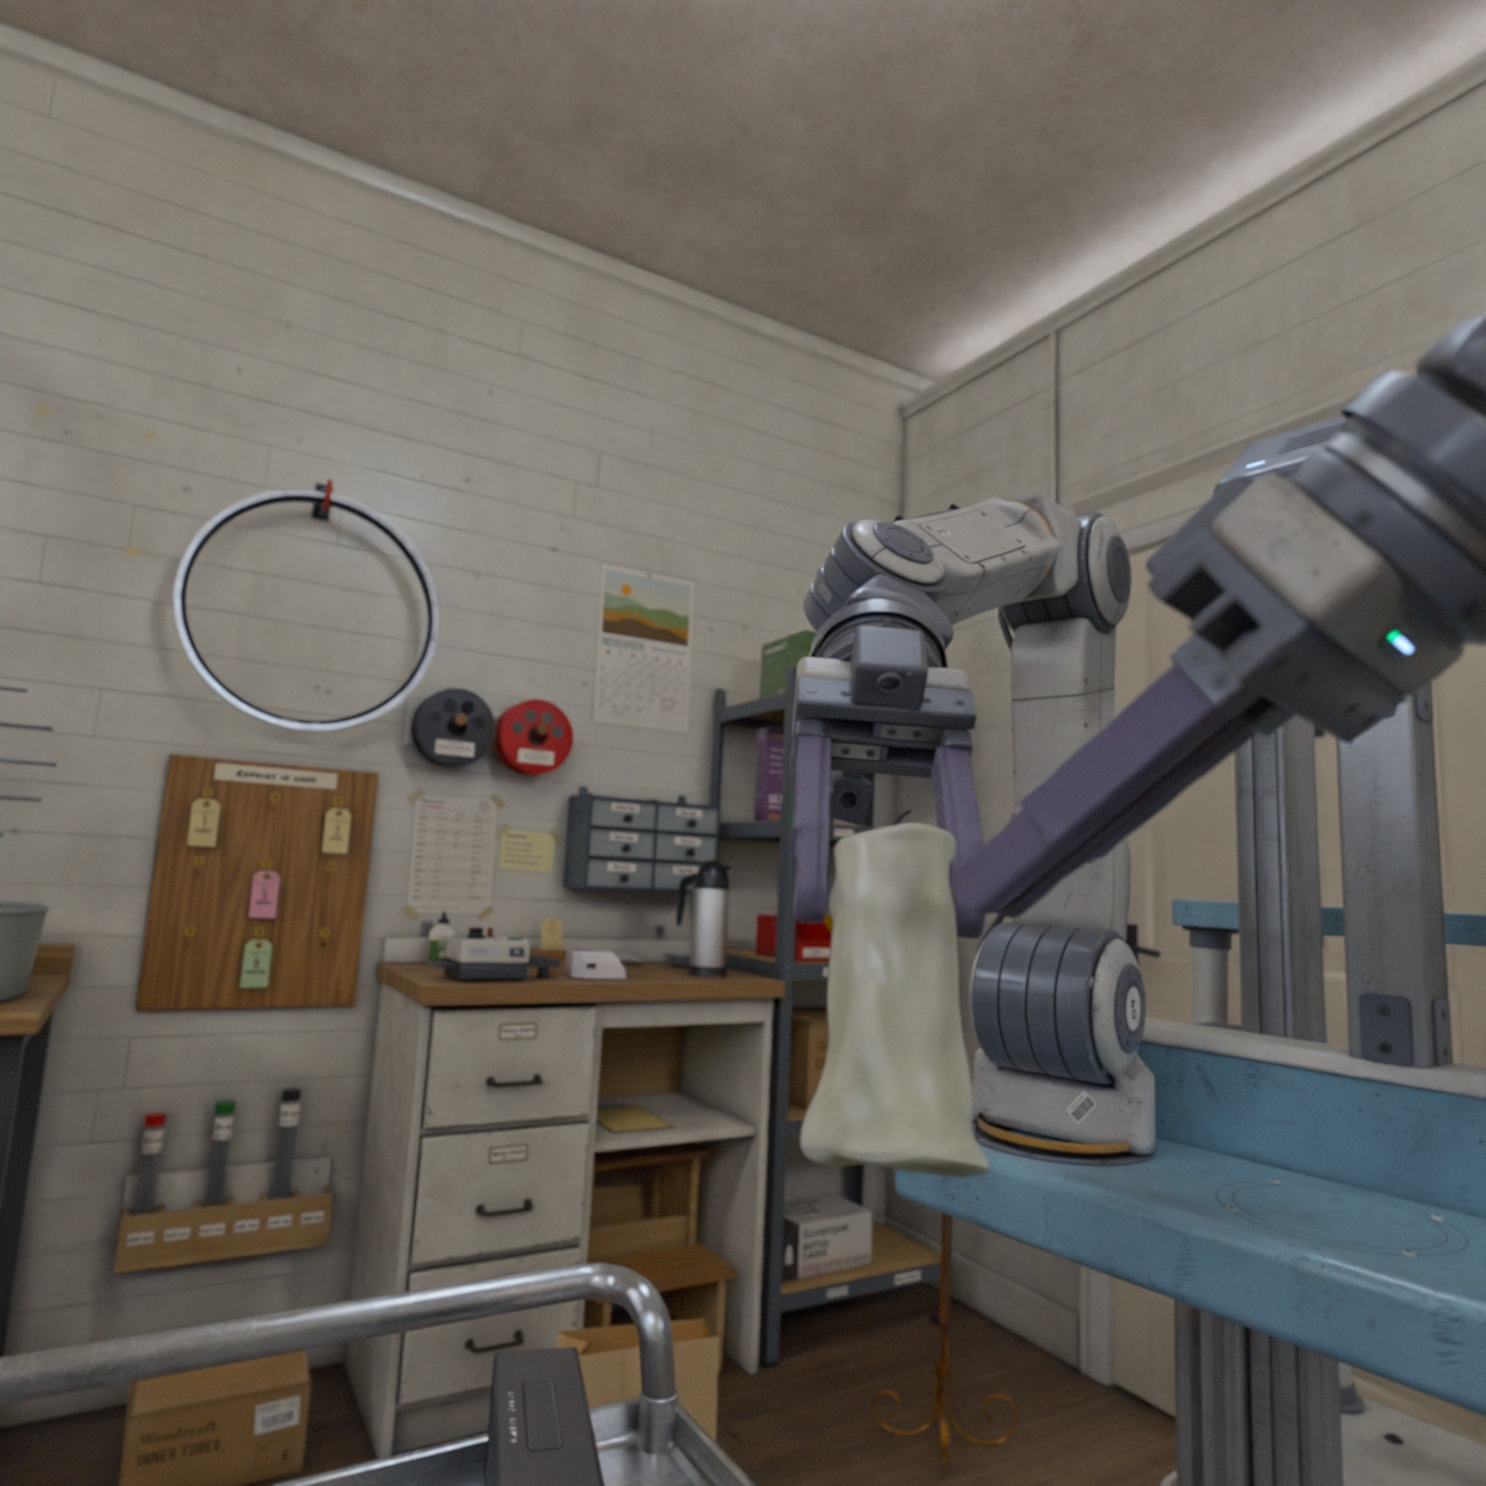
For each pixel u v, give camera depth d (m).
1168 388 2.492
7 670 2.065
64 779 2.097
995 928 0.745
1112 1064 0.675
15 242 2.151
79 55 2.226
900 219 2.654
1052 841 0.290
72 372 2.181
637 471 2.879
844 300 3.036
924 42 2.094
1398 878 0.651
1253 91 2.180
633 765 2.776
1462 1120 0.606
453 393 2.620
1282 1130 0.684
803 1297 2.381
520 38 2.134
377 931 2.385
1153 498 2.472
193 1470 1.752
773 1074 2.422
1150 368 2.548
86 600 2.150
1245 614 0.247
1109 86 2.185
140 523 2.218
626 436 2.872
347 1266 2.277
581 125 2.374
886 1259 2.596
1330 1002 1.983
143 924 2.142
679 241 2.791
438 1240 1.943
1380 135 2.084
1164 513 2.439
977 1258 2.709
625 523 2.841
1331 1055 0.667
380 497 2.495
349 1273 2.277
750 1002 2.376
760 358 3.149
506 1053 2.048
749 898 2.924
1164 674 0.275
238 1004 2.203
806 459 3.202
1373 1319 0.479
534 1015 2.086
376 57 2.203
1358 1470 0.923
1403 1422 1.013
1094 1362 2.338
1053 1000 0.676
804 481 3.188
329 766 2.368
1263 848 0.774
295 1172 2.228
